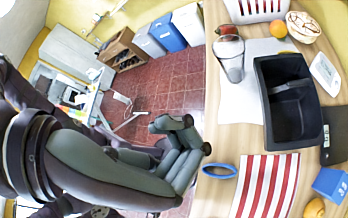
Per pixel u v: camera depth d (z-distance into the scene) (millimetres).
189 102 1484
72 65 1962
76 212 306
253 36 360
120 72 2746
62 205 269
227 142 318
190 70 1641
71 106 3709
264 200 193
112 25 1814
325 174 86
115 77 2971
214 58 436
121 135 2025
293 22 189
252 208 202
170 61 1940
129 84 2416
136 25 1823
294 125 212
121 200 52
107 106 2691
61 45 1682
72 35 1854
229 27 360
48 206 204
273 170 213
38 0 597
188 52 1782
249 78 335
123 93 2436
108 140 469
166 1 1334
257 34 351
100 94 3229
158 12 1538
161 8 1461
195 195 308
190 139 108
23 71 1233
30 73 1395
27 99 190
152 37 1709
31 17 723
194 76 1569
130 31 1904
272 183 200
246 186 237
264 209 180
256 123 285
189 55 1748
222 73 396
